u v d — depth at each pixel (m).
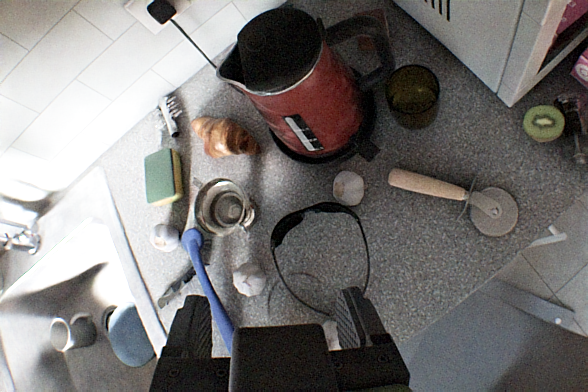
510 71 0.453
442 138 0.555
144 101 0.730
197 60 0.735
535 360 0.509
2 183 0.642
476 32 0.468
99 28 0.557
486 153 0.525
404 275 0.499
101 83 0.636
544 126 0.476
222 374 0.119
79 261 0.787
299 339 0.113
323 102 0.466
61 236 0.717
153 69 0.686
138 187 0.698
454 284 0.473
